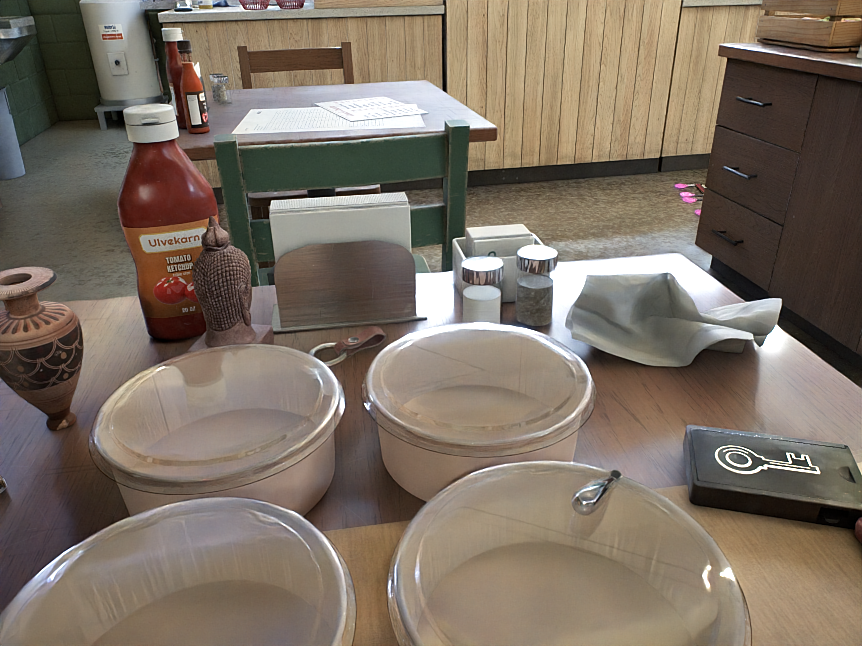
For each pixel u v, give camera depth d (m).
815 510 0.395
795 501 0.396
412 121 1.528
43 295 2.520
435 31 3.316
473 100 3.483
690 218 3.164
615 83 3.587
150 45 5.268
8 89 4.705
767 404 0.516
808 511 0.397
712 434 0.453
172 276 0.596
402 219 0.609
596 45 3.478
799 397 0.524
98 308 0.688
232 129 1.486
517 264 0.615
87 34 5.076
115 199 3.604
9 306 0.456
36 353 0.452
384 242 0.612
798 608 0.348
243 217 1.034
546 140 3.656
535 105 3.558
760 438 0.448
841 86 1.815
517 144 3.635
